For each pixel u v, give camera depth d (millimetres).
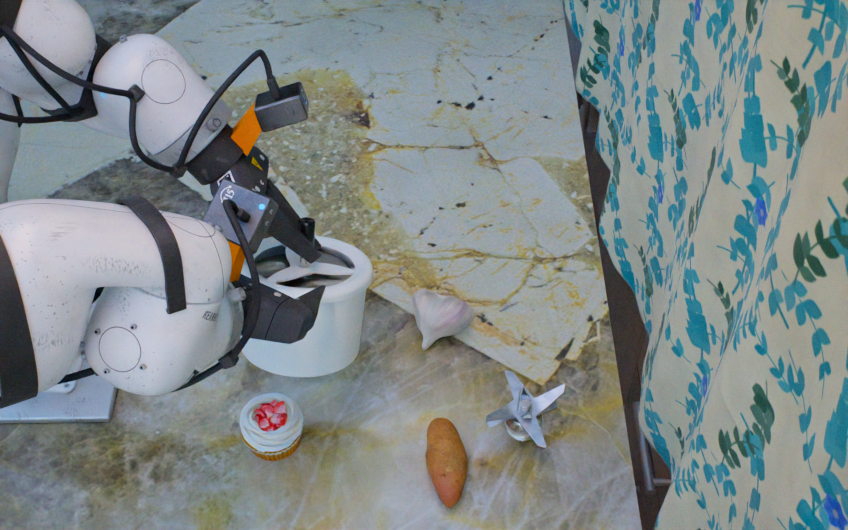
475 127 1417
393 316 1220
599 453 1107
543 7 1578
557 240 1291
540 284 1248
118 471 1096
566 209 1323
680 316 941
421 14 1569
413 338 1200
